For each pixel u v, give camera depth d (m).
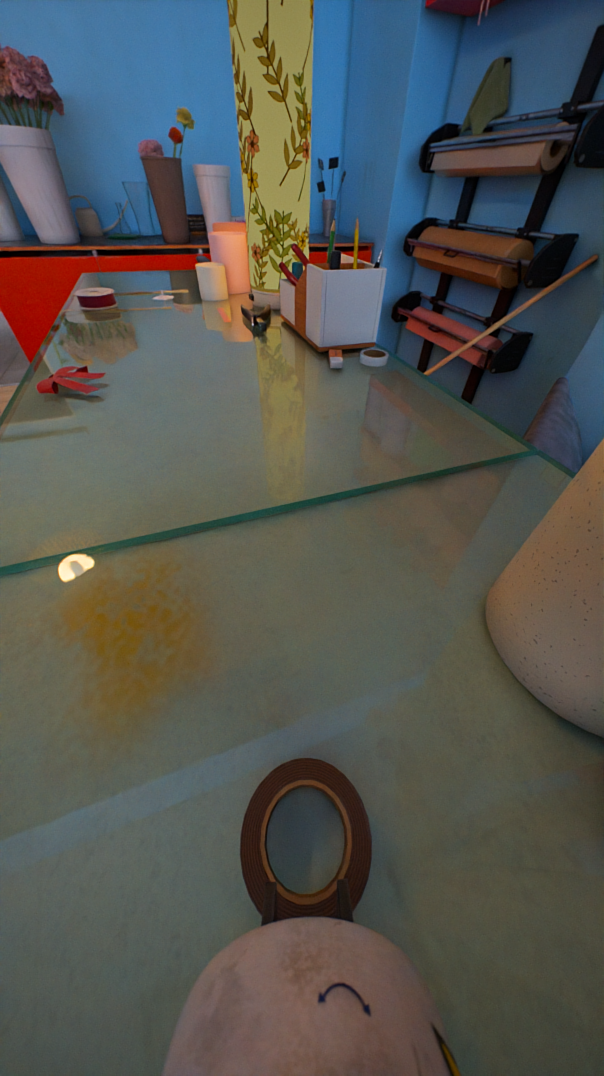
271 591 0.263
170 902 0.148
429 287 2.156
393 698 0.210
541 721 0.202
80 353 0.617
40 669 0.217
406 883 0.154
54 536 0.298
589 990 0.134
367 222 2.210
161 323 0.762
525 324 1.632
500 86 1.460
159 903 0.148
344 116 2.168
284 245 0.749
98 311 0.820
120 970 0.135
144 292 0.928
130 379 0.541
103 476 0.361
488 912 0.148
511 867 0.158
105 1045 0.123
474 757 0.189
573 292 1.411
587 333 1.398
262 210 0.710
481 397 1.976
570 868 0.158
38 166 1.560
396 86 1.727
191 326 0.752
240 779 0.179
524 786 0.180
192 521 0.316
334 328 0.597
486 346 1.655
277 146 0.642
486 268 1.517
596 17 1.155
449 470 0.374
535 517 0.331
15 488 0.343
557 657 0.178
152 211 2.167
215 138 2.045
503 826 0.168
